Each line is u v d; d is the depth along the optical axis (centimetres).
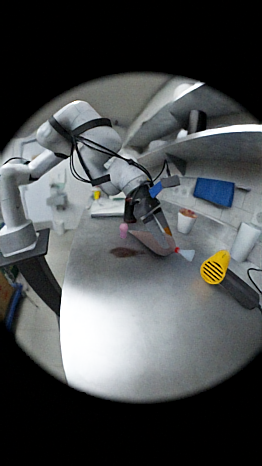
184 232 48.8
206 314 14.9
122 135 170.0
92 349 8.5
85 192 204.2
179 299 18.2
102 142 16.4
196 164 54.5
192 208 65.4
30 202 151.9
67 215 207.7
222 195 40.3
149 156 65.9
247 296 13.9
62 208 194.7
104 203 79.8
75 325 10.9
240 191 34.7
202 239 45.9
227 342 9.0
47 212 185.0
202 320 13.8
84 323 11.7
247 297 13.9
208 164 46.9
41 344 34.5
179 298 18.4
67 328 10.0
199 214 58.4
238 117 18.3
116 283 20.3
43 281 29.4
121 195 117.7
